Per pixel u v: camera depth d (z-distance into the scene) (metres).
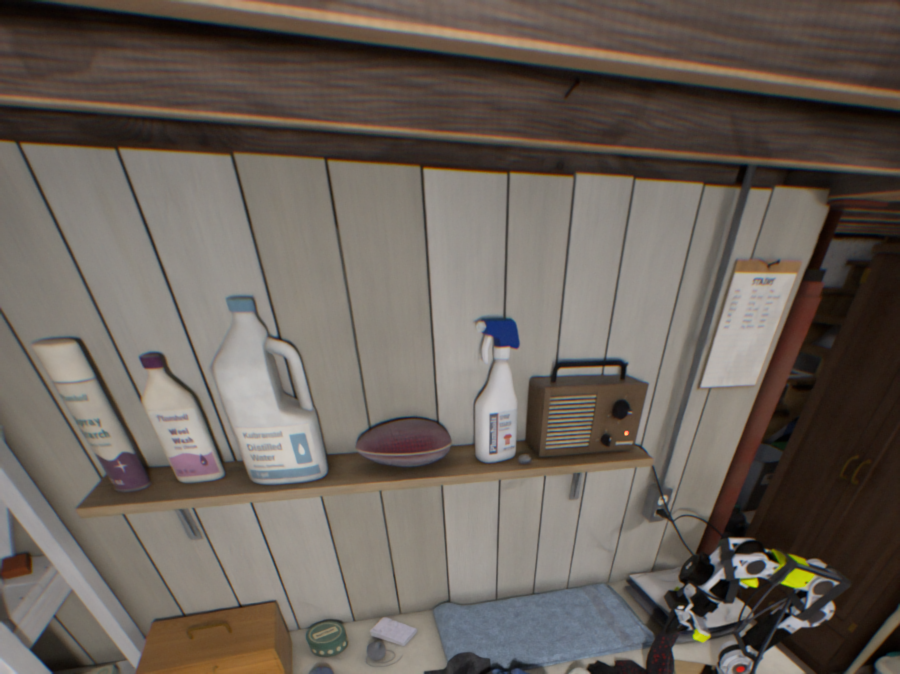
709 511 1.514
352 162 0.764
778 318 1.135
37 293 0.765
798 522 2.439
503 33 0.326
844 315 4.305
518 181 0.836
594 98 0.626
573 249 0.928
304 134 0.824
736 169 1.032
